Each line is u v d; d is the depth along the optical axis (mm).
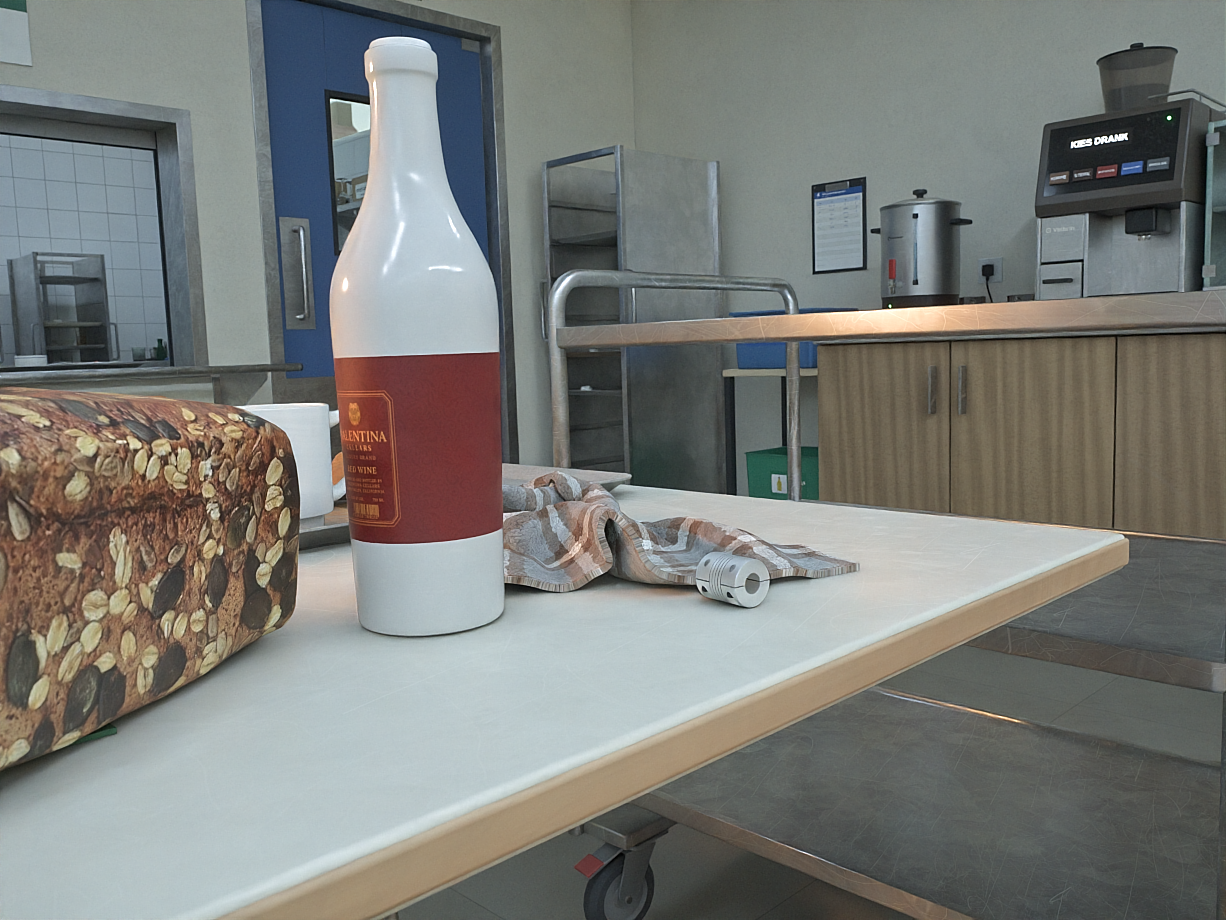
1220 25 2963
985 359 2915
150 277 7747
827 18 3863
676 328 1296
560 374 1468
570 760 342
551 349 1467
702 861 1760
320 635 504
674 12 4379
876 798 1392
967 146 3529
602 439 4361
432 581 488
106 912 255
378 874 287
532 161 4201
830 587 568
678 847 1812
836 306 3959
